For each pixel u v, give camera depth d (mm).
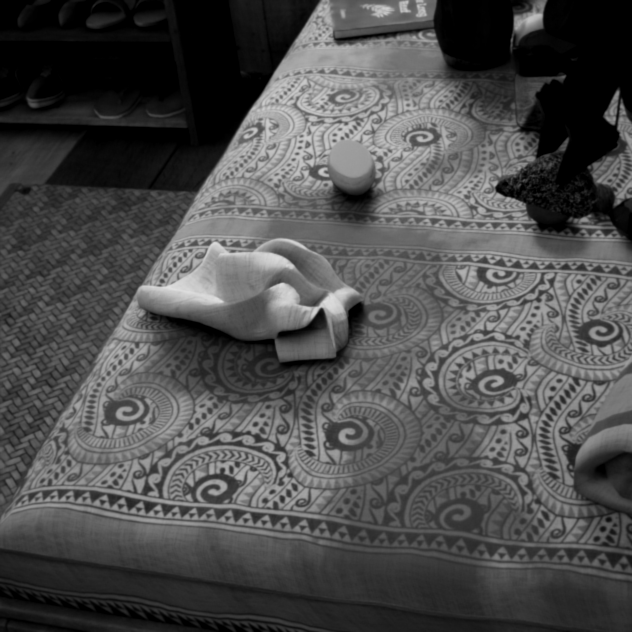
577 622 1526
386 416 1782
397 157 2251
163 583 1666
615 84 1705
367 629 1612
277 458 1746
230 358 1907
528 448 1705
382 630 1608
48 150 3503
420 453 1718
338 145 2200
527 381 1797
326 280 1963
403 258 2035
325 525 1647
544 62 1686
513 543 1594
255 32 3558
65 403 2729
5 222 3261
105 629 1729
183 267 2085
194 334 1955
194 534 1665
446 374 1828
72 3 3399
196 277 2035
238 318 1896
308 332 1873
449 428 1747
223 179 2264
